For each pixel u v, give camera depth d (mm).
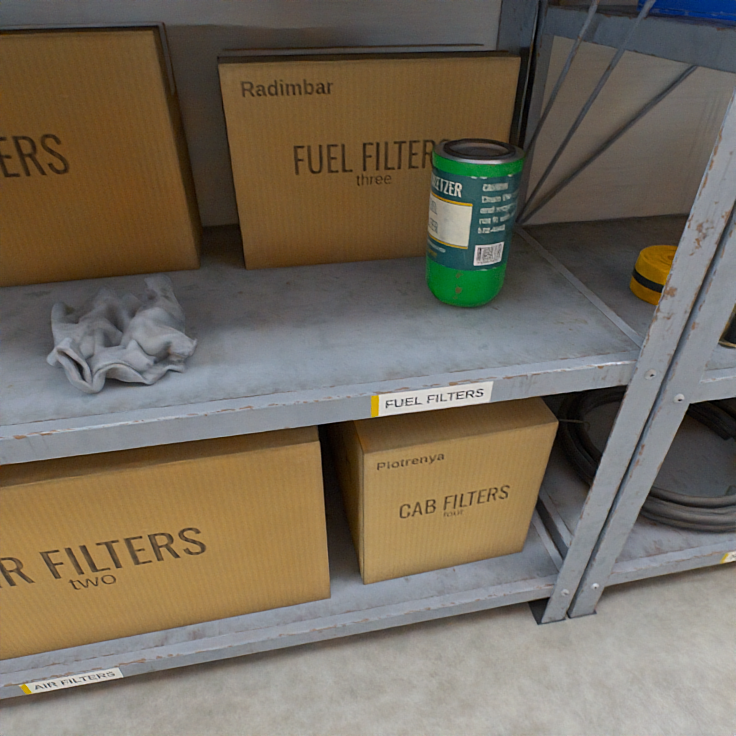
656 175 940
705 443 1017
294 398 498
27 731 719
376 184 670
